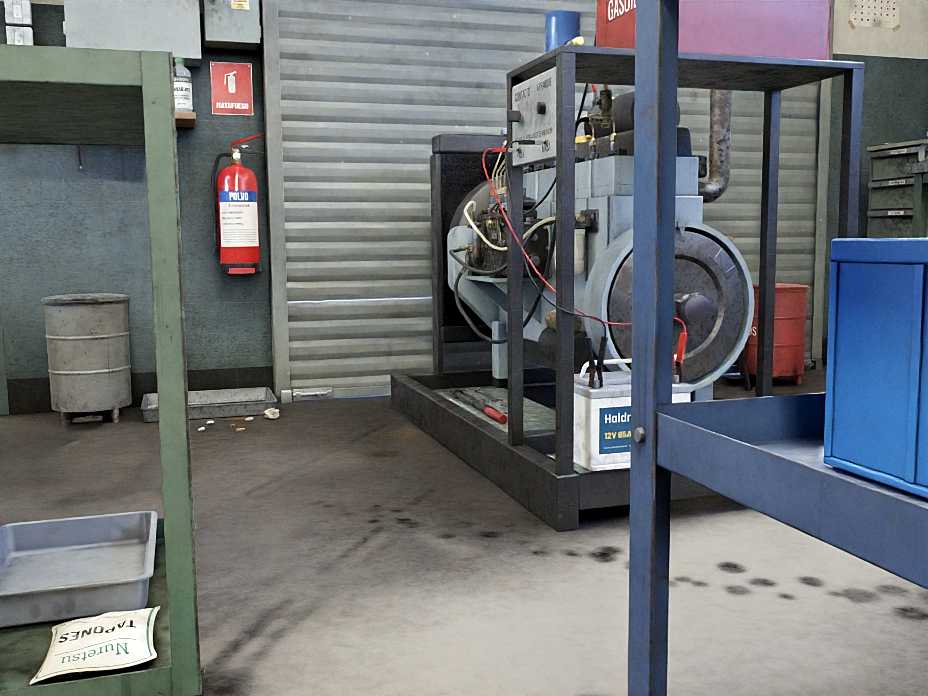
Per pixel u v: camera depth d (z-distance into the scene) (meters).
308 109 3.411
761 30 1.937
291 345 3.472
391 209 3.539
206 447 2.711
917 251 0.483
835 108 4.179
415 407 3.010
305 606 1.520
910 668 1.280
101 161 3.267
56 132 1.246
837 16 4.128
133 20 3.111
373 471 2.408
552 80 1.842
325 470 2.424
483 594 1.564
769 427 0.630
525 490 2.059
